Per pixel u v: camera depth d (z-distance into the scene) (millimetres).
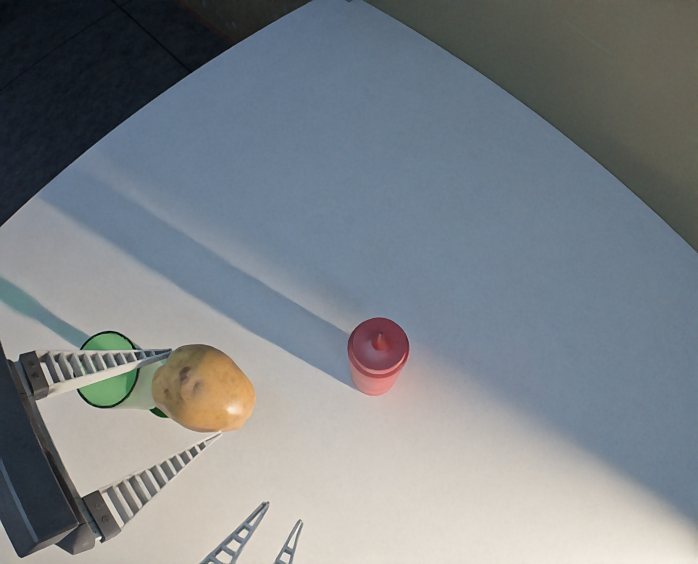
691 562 414
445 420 492
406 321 535
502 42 612
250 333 527
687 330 531
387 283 553
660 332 530
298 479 466
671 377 507
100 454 466
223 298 543
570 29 507
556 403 498
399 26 736
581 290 552
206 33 2002
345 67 692
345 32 727
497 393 503
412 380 509
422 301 545
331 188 603
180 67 1908
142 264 559
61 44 2031
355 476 468
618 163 601
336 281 553
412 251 569
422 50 712
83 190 603
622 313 540
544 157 631
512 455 476
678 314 540
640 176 582
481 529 445
